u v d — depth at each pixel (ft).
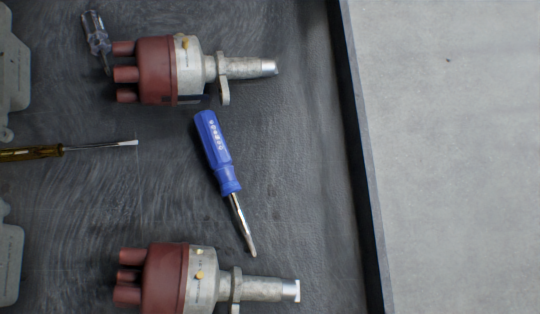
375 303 1.501
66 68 1.836
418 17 2.555
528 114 2.405
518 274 2.187
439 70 2.470
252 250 1.611
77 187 1.708
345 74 1.685
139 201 1.695
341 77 1.758
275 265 1.636
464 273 2.189
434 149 2.353
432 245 2.225
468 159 2.339
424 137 2.370
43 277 1.620
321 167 1.729
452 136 2.371
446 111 2.408
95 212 1.683
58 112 1.786
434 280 2.181
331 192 1.705
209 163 1.655
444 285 2.175
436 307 2.148
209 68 1.657
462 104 2.418
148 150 1.746
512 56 2.495
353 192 1.696
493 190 2.297
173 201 1.695
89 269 1.629
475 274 2.188
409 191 2.296
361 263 1.633
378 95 2.430
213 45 1.861
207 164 1.732
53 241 1.654
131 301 1.326
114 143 1.715
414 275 2.188
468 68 2.474
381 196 2.289
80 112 1.786
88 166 1.729
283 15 1.898
